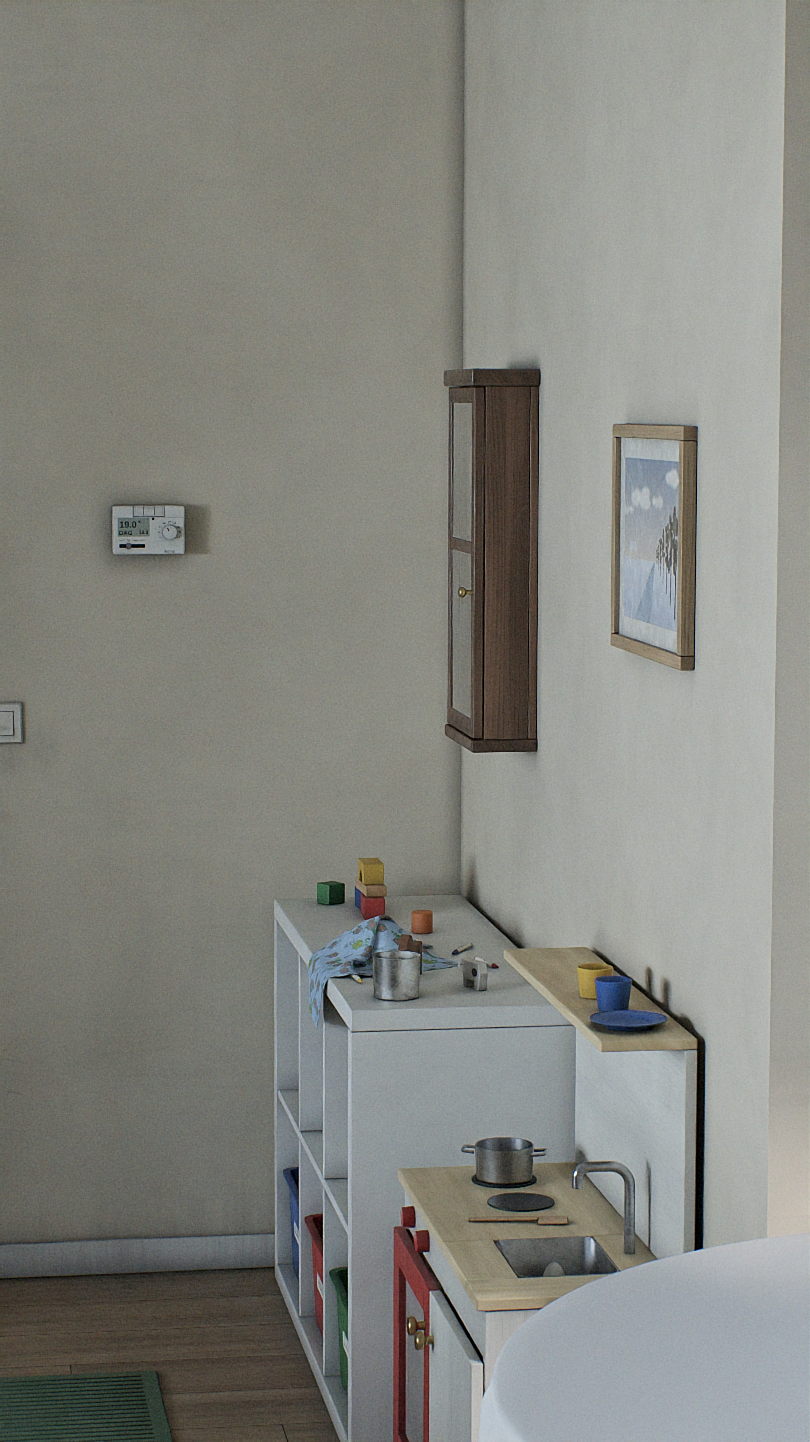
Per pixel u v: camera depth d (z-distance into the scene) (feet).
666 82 14.313
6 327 19.379
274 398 19.698
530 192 17.567
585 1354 10.408
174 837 19.896
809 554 12.574
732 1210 13.409
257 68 19.458
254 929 20.045
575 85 16.313
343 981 16.973
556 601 16.999
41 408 19.468
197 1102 20.106
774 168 12.513
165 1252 20.142
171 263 19.502
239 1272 20.150
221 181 19.497
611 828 15.699
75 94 19.295
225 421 19.663
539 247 17.331
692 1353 10.426
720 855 13.528
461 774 20.137
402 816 20.123
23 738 19.671
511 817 18.414
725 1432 9.629
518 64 17.868
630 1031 13.965
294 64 19.493
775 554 12.579
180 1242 20.151
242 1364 18.229
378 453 19.843
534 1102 16.383
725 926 13.460
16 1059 19.884
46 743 19.698
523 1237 14.786
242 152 19.499
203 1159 20.153
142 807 19.841
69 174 19.341
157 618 19.727
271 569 19.812
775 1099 12.800
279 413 19.713
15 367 19.415
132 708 19.763
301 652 19.900
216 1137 20.151
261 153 19.519
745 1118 13.171
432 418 19.875
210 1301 19.500
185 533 19.698
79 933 19.863
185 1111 20.100
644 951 15.006
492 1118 16.356
